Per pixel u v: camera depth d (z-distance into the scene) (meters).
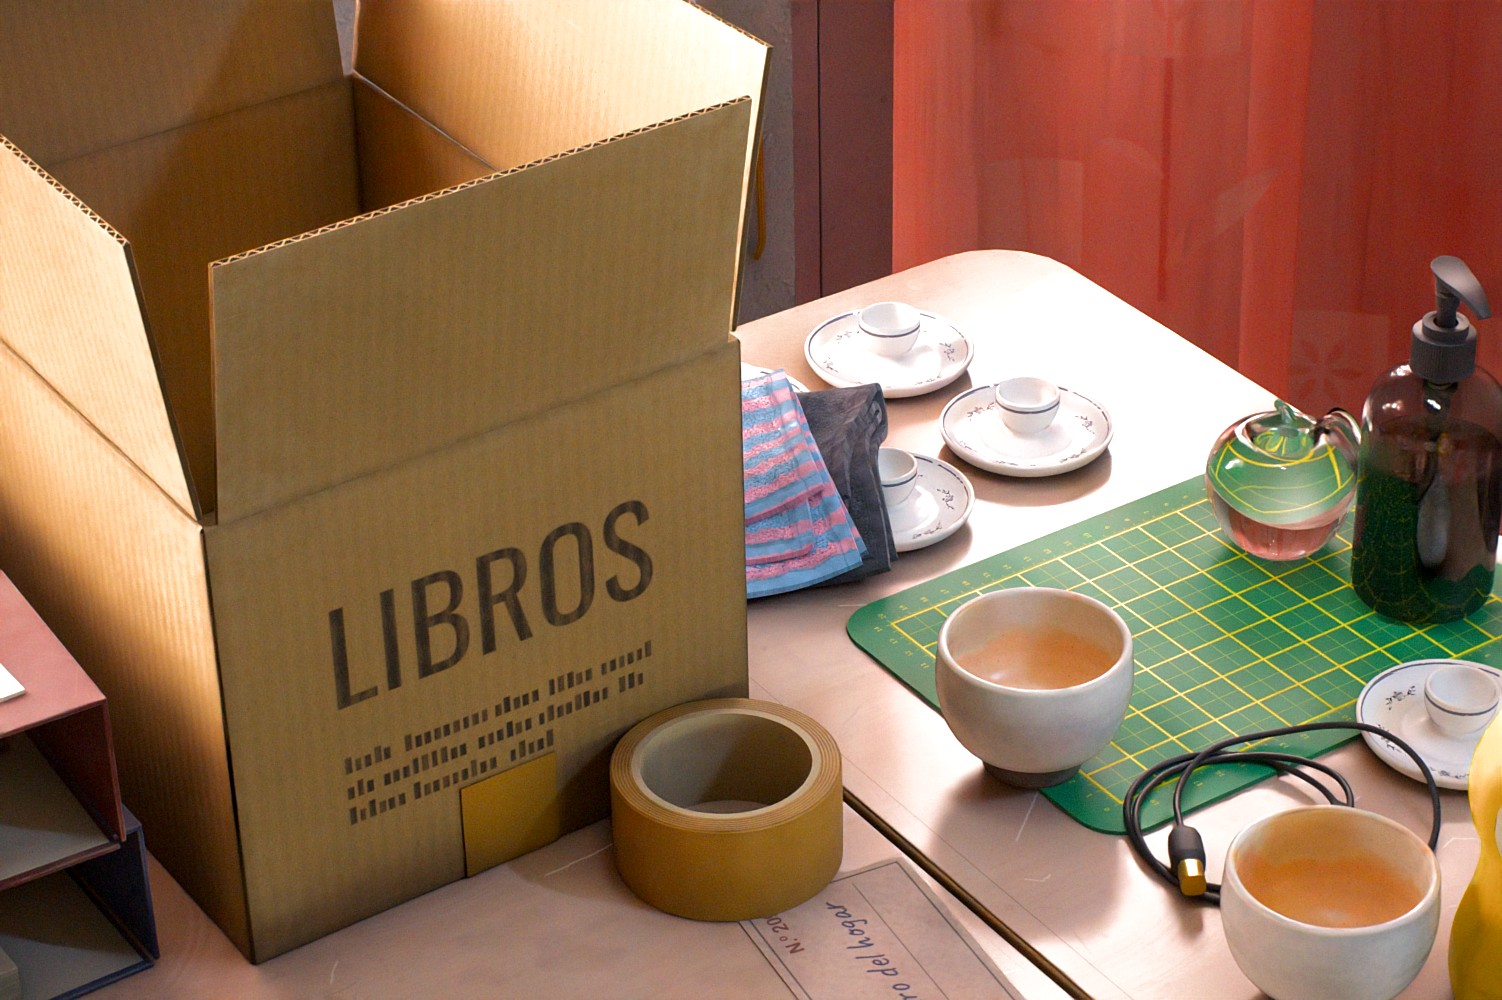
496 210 1.407
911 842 1.602
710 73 1.516
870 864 1.587
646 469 1.539
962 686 1.592
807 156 2.362
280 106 1.759
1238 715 1.675
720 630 1.609
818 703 1.694
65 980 1.528
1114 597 1.762
